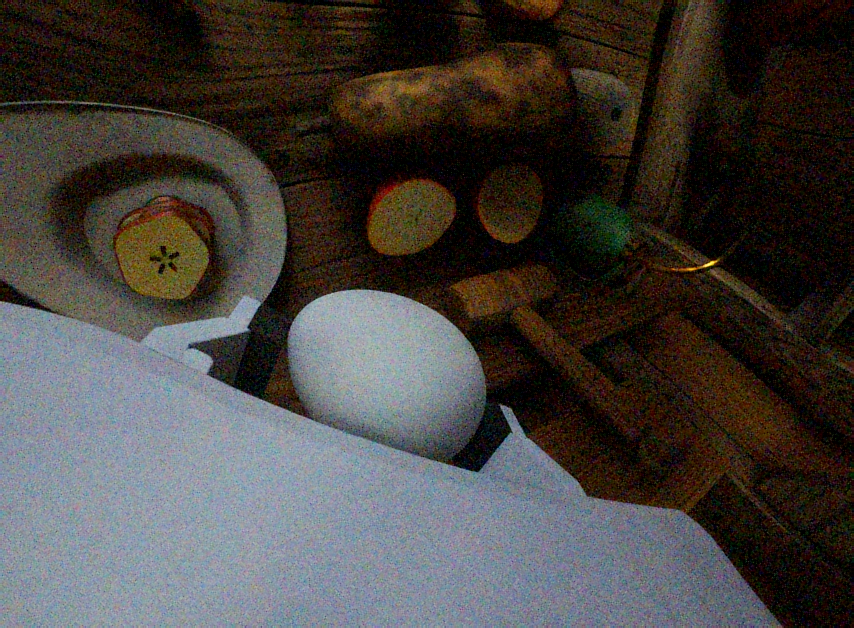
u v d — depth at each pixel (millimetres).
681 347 486
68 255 194
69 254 195
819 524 207
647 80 829
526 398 397
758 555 241
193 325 64
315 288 340
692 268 359
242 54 196
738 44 429
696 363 462
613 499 231
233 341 73
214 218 246
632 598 54
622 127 324
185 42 178
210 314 276
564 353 278
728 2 374
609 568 59
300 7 197
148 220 196
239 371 81
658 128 449
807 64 546
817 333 334
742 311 417
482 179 336
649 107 859
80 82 169
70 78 168
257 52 200
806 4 336
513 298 317
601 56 343
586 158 423
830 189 563
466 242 405
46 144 166
